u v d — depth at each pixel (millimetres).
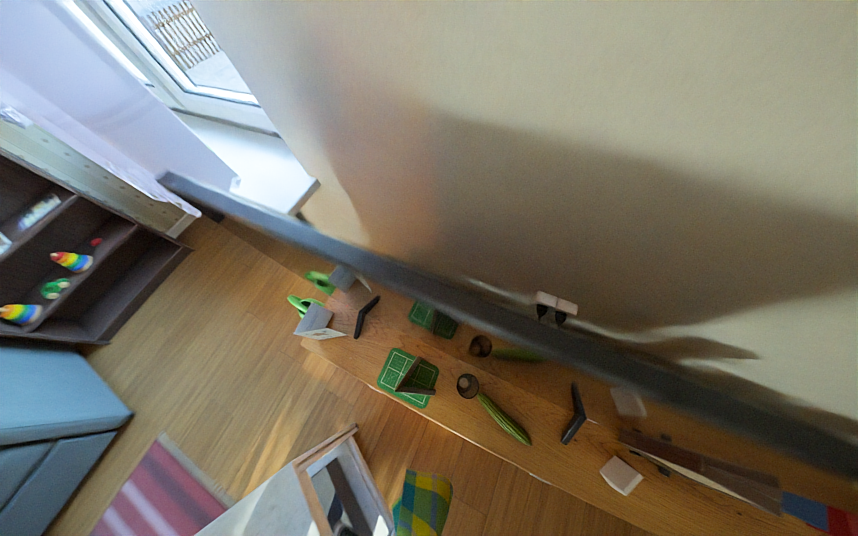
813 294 295
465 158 374
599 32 191
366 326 776
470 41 237
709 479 372
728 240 292
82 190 1197
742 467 227
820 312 312
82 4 558
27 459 779
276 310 1370
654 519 505
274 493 568
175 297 1456
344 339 761
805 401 536
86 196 1064
